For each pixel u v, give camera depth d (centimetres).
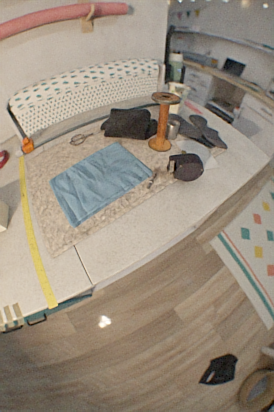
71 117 51.3
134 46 43.6
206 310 88.3
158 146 38.6
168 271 105.4
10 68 28.5
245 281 94.8
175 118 47.0
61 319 86.6
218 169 35.9
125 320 88.3
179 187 33.0
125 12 26.2
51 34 26.4
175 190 32.6
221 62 136.7
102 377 63.9
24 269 24.2
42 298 21.7
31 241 27.2
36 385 52.3
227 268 102.9
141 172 34.5
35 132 45.0
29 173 36.3
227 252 108.7
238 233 116.4
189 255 110.6
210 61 127.4
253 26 62.7
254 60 96.4
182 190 32.6
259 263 100.9
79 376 63.0
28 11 15.3
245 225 119.7
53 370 63.2
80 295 68.0
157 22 35.4
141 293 98.1
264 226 118.0
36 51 29.0
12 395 39.9
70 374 63.2
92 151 39.0
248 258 104.5
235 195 137.2
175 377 62.5
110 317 89.3
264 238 111.9
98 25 30.4
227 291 93.7
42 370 61.5
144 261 100.2
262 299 84.6
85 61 41.8
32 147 41.1
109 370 67.4
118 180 33.5
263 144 114.3
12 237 27.5
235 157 38.6
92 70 38.6
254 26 61.8
